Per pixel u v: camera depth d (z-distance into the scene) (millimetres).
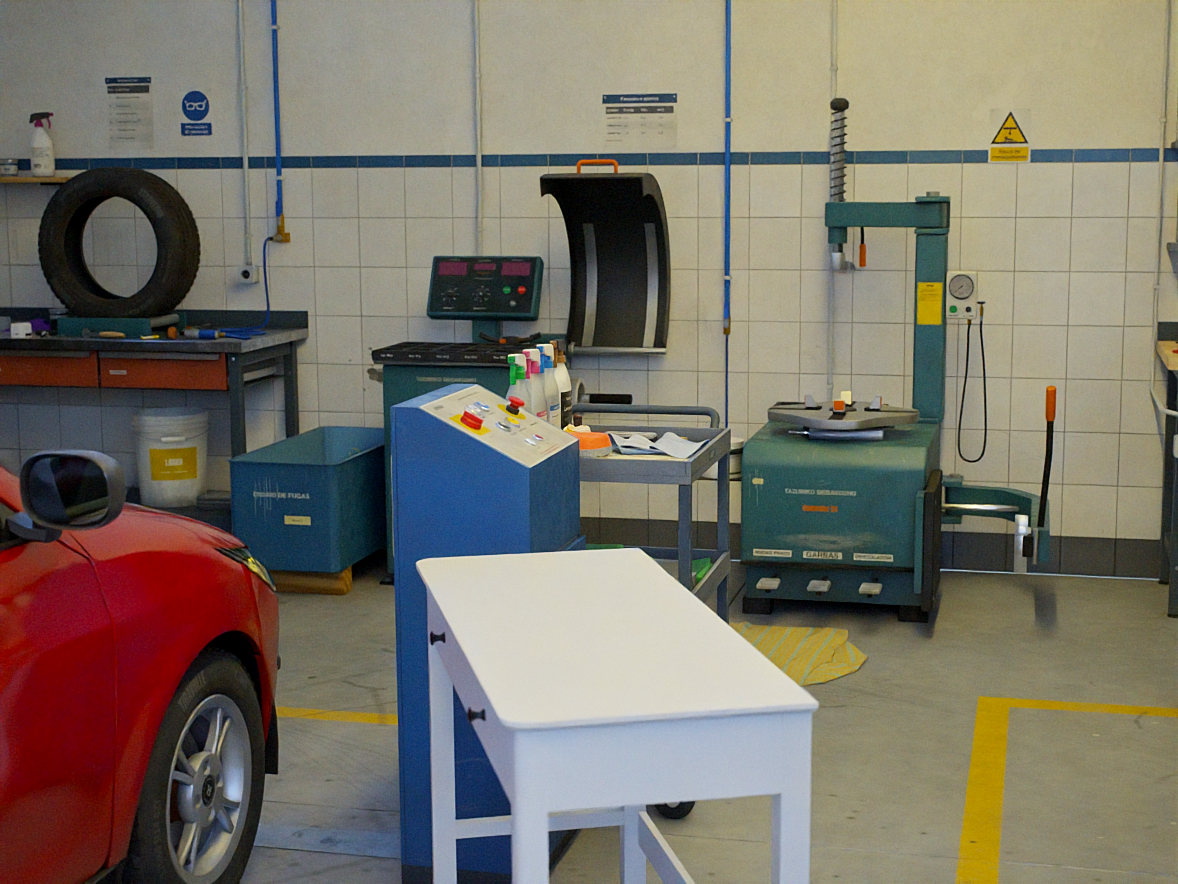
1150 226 6616
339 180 7344
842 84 6806
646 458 4389
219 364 6924
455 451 3746
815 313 6959
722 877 3963
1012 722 5056
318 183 7368
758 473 6115
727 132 6900
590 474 4190
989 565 6942
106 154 7576
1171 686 5396
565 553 3599
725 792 2598
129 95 7507
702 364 7095
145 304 7084
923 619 6165
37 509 3042
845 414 6201
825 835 4209
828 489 6066
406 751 3875
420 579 3808
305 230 7412
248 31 7343
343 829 4269
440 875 3597
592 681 2696
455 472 3753
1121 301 6680
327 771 4683
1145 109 6560
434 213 7268
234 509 6597
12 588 2974
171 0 7404
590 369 7210
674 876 3382
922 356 6563
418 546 3798
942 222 6497
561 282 7184
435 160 7234
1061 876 3956
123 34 7477
